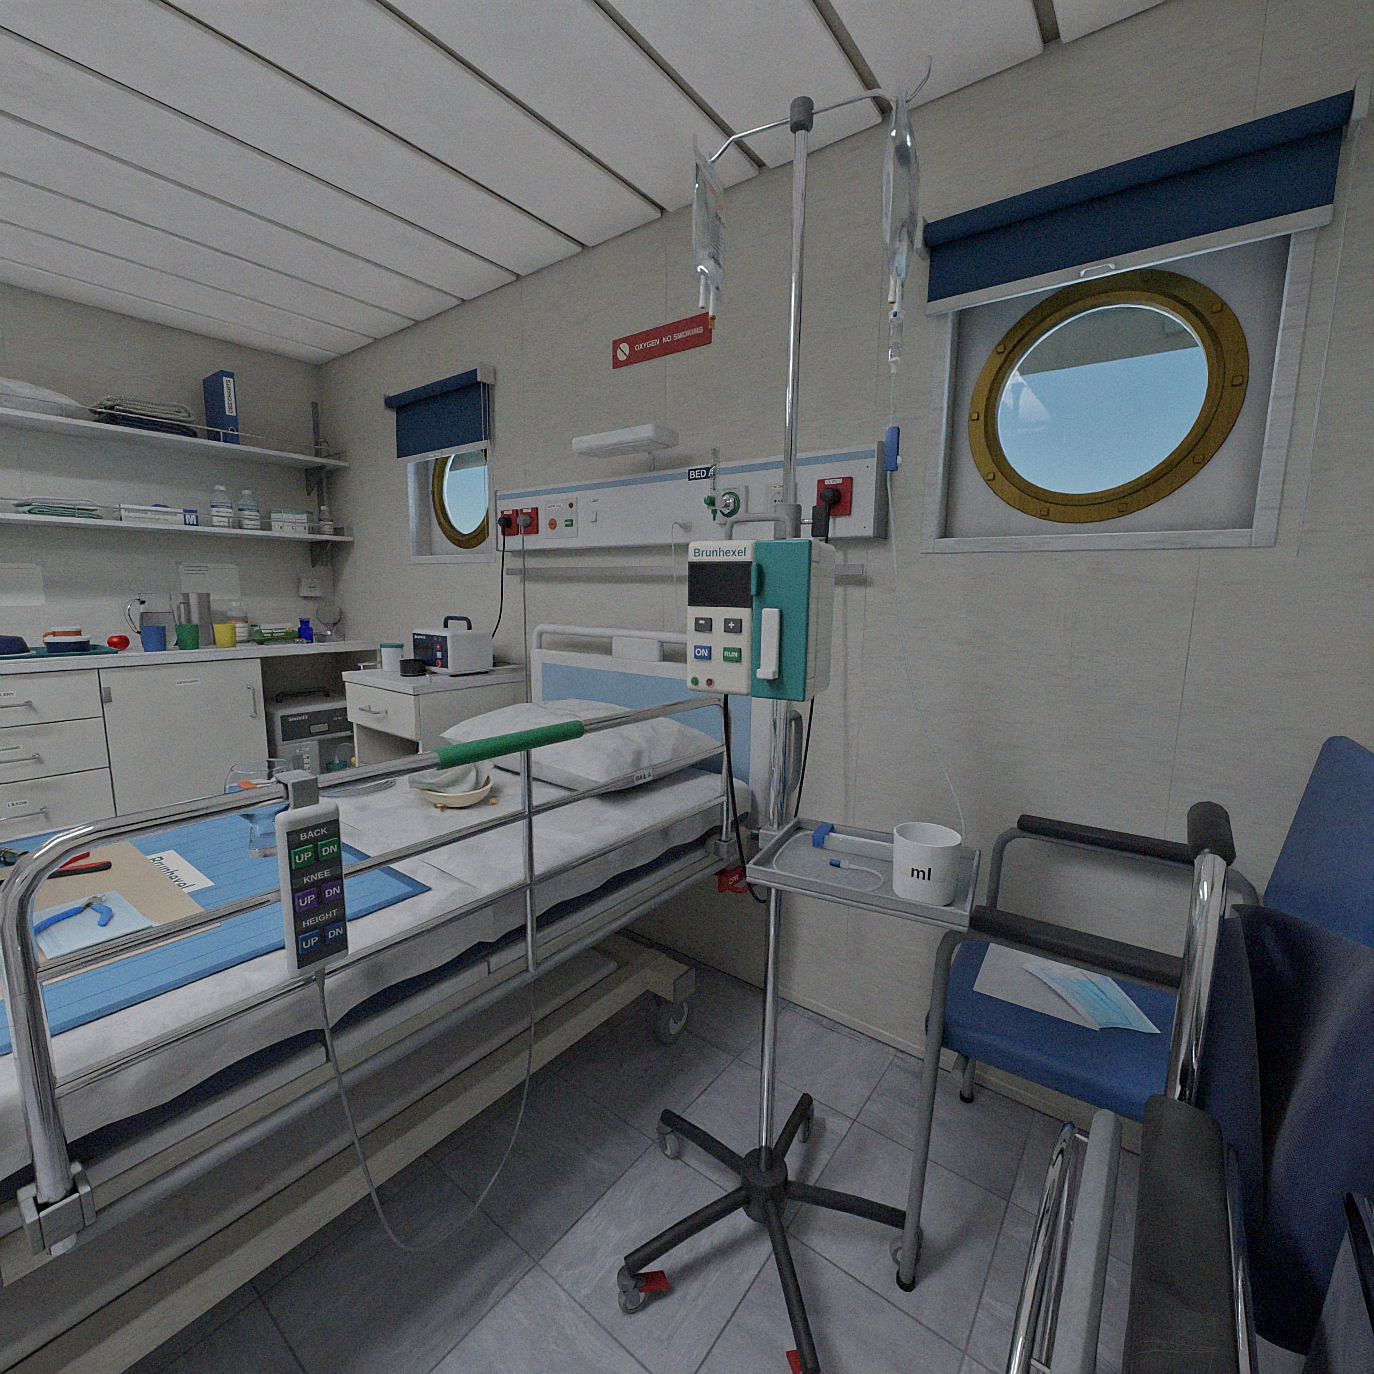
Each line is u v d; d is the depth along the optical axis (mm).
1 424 2178
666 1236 1008
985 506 1414
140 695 2224
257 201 1688
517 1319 982
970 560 1366
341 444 2925
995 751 1377
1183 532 1141
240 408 2746
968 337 1397
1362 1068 472
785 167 1516
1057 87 1183
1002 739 1366
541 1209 1159
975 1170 1250
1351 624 1029
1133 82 1117
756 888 1795
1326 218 974
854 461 1433
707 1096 1426
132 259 1999
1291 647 1075
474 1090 1172
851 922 1629
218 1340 946
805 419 1556
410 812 1306
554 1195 1186
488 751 906
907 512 1434
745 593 806
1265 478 1068
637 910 1223
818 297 1503
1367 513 1005
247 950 802
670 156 1492
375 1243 1093
